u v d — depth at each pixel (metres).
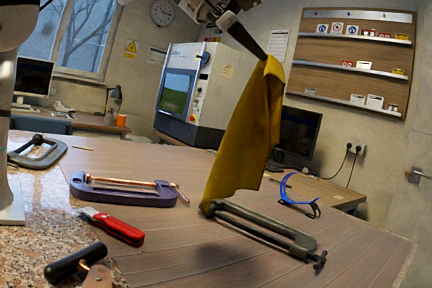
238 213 0.792
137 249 0.494
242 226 0.676
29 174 0.663
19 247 0.361
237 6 0.548
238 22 0.535
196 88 1.900
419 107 1.318
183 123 1.974
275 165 1.873
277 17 2.340
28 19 0.344
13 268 0.305
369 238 0.786
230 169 0.534
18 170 0.659
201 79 1.868
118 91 2.423
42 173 0.704
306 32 2.087
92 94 2.584
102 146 1.203
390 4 1.544
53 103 2.339
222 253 0.561
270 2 2.412
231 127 0.544
